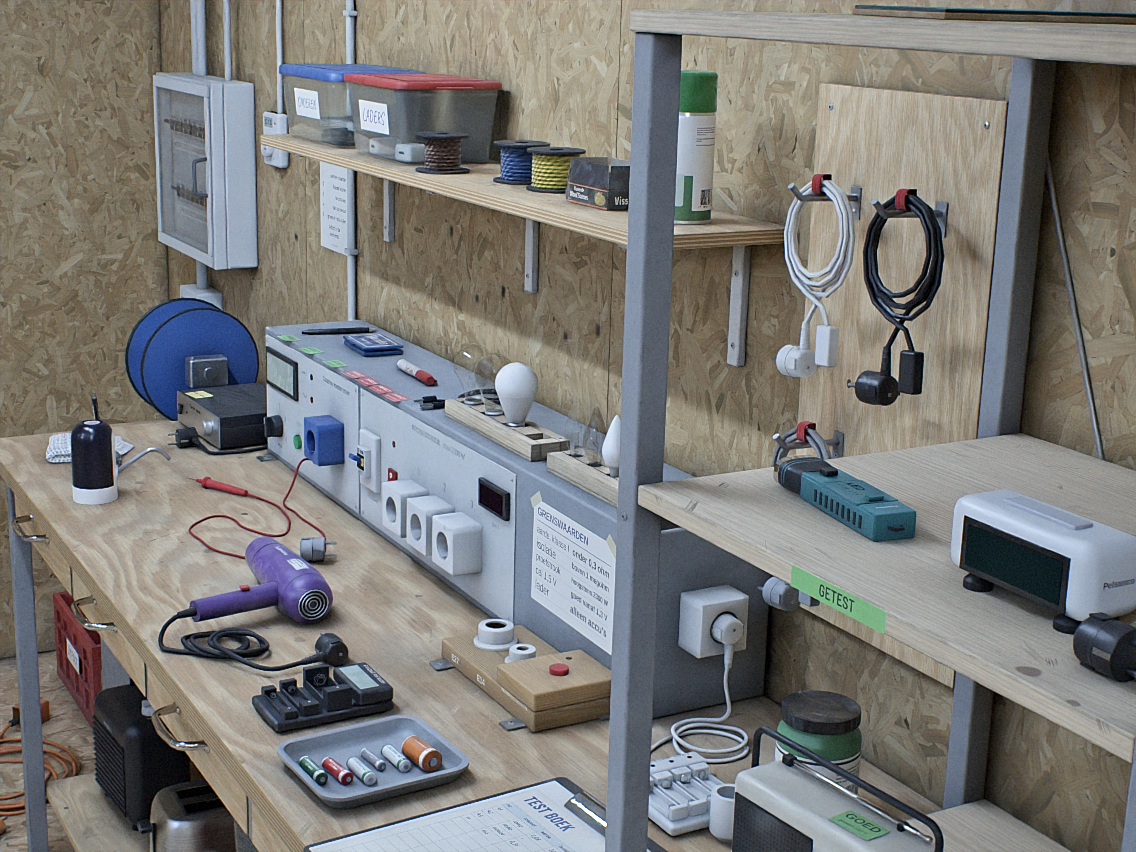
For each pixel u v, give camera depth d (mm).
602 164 2165
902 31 1083
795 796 1473
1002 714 1739
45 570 4350
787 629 2062
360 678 2032
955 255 1714
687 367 2201
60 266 4185
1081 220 1576
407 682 2110
